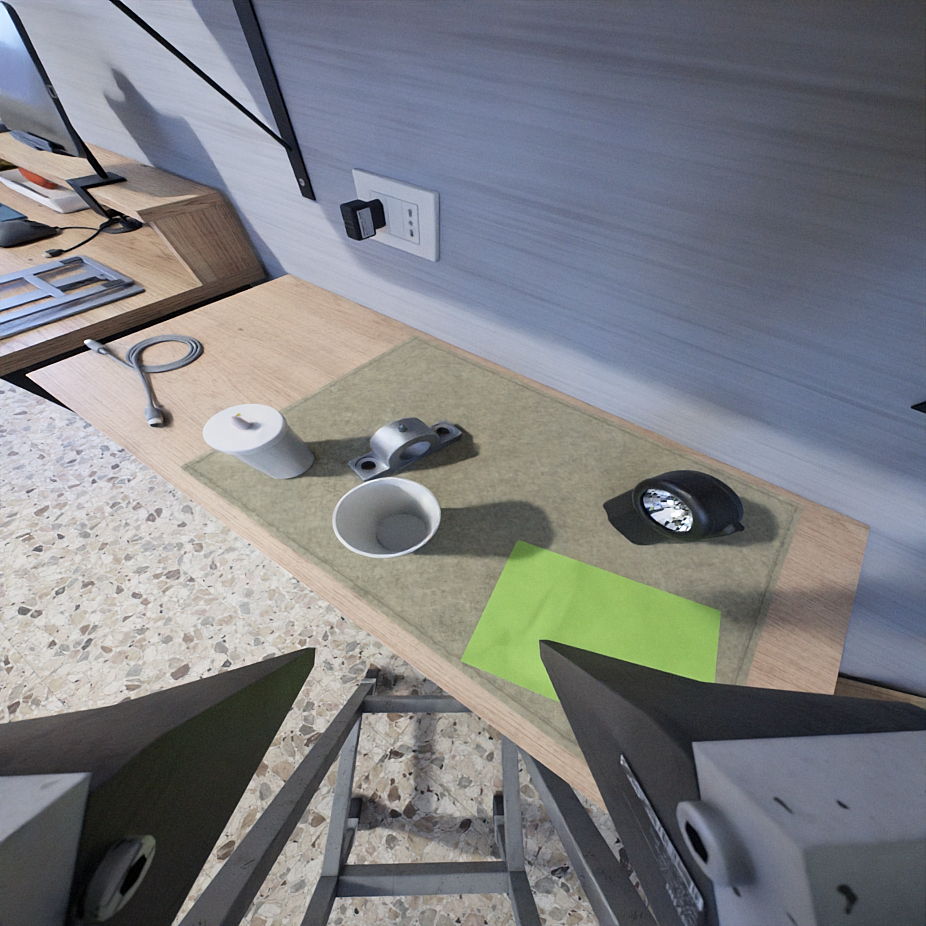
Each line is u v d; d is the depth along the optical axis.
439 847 0.686
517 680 0.274
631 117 0.215
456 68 0.242
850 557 0.352
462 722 0.801
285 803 0.354
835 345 0.256
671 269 0.273
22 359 0.471
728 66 0.180
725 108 0.192
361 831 0.693
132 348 0.469
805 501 0.388
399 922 0.630
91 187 0.481
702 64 0.184
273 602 0.926
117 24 0.367
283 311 0.540
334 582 0.312
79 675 0.814
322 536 0.334
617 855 0.692
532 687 0.272
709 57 0.181
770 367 0.294
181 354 0.473
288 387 0.447
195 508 1.068
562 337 0.391
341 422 0.415
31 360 0.479
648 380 0.376
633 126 0.218
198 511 1.063
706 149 0.209
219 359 0.471
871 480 0.331
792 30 0.162
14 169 0.731
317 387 0.450
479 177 0.295
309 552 0.324
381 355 0.489
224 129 0.408
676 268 0.271
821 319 0.248
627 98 0.209
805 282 0.235
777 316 0.261
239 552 0.998
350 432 0.407
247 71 0.330
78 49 0.430
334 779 0.734
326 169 0.376
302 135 0.356
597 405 0.455
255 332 0.507
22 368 0.491
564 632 0.295
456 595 0.309
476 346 0.490
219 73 0.349
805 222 0.212
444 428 0.403
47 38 0.444
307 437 0.400
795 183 0.201
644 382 0.381
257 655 0.856
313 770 0.415
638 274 0.290
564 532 0.349
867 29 0.152
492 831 0.702
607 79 0.207
